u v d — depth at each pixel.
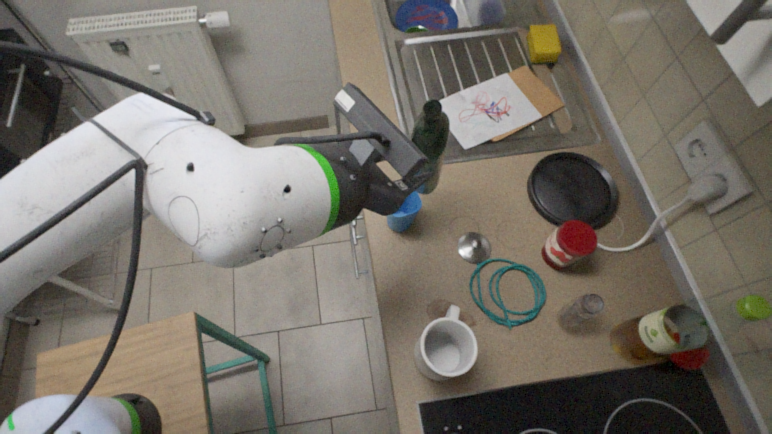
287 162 0.387
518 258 0.839
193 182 0.342
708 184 0.687
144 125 0.381
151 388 0.853
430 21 1.344
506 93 1.010
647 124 0.850
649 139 0.850
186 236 0.350
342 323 1.687
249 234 0.340
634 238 0.857
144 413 0.797
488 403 0.725
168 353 0.881
